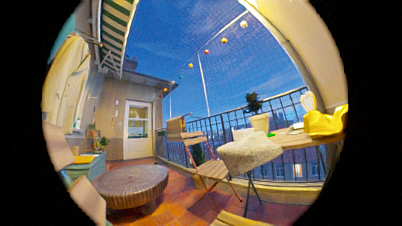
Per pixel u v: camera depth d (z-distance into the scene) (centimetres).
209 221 47.8
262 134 35.1
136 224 41.1
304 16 25.5
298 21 32.8
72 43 31.5
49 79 21.7
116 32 108.5
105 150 202.3
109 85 259.3
